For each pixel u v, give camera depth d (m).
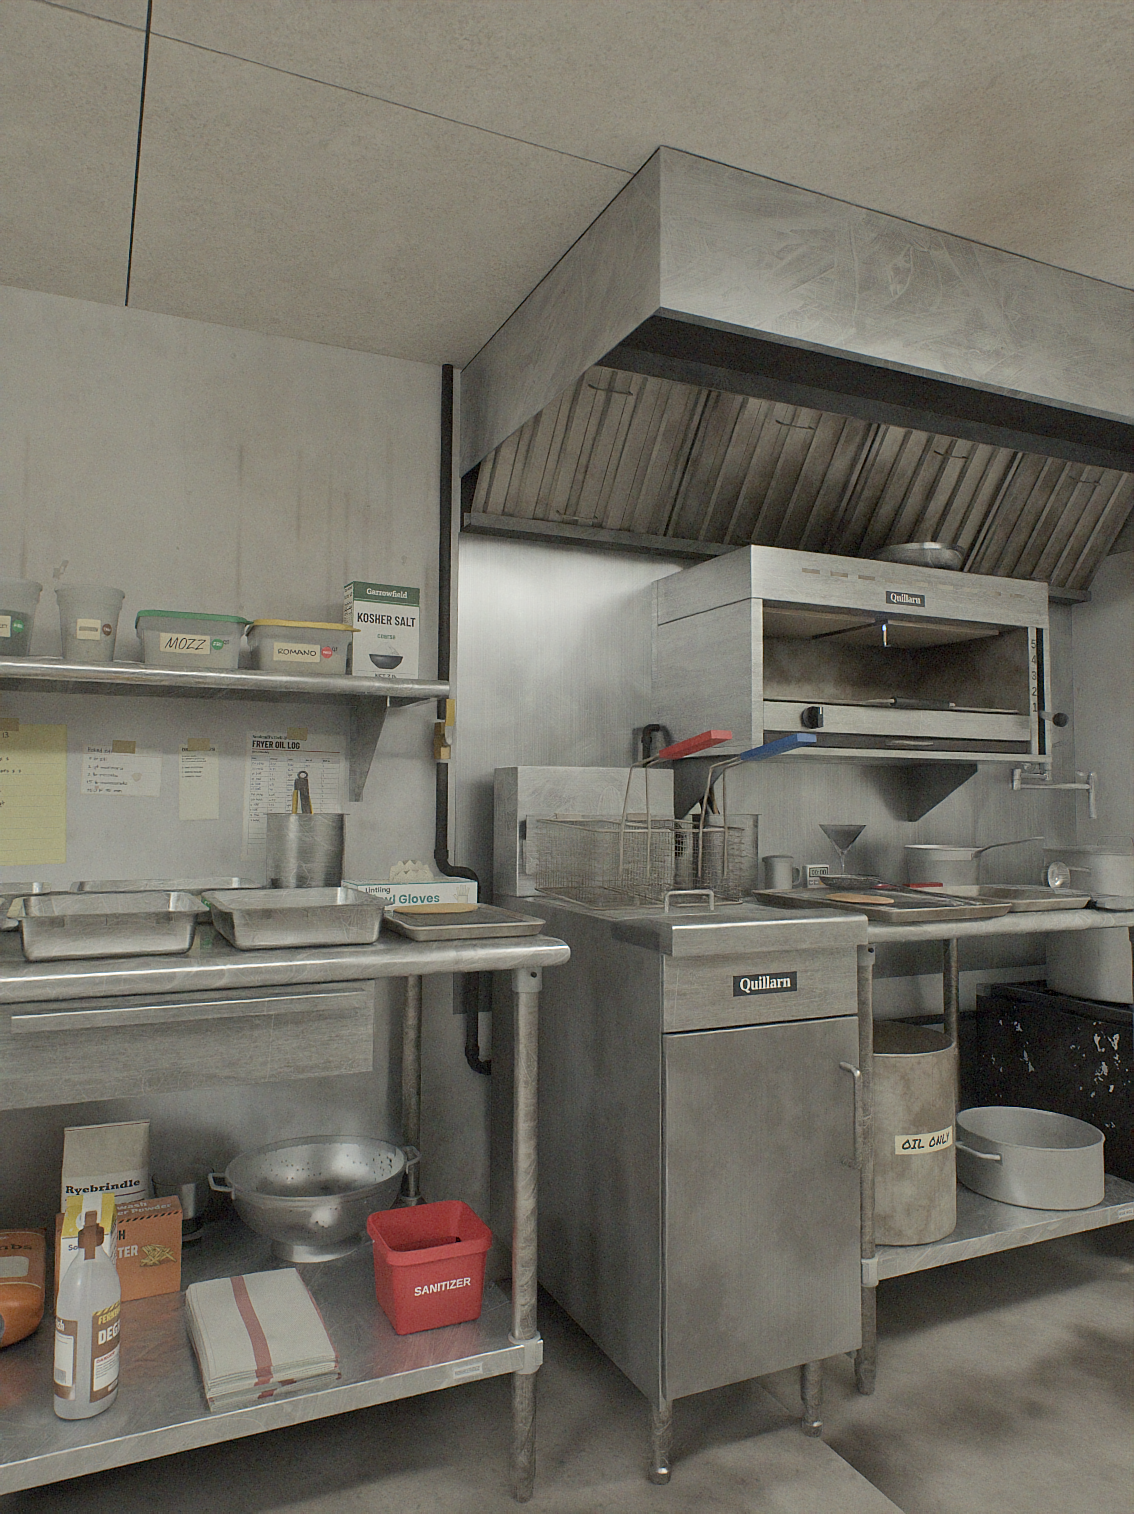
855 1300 1.777
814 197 1.732
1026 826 3.171
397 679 2.067
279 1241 1.975
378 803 2.337
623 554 2.629
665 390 2.405
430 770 2.392
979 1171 2.283
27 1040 1.379
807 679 2.809
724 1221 1.676
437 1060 2.365
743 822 2.436
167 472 2.184
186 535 2.194
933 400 2.616
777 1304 1.710
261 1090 2.201
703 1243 1.658
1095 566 3.191
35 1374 1.550
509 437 2.324
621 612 2.618
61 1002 1.398
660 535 2.594
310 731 2.282
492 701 2.461
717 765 2.014
